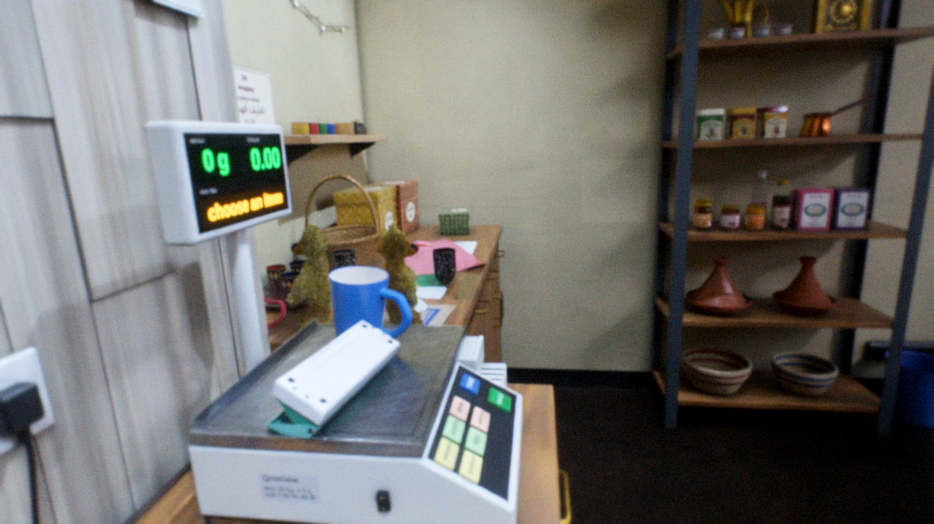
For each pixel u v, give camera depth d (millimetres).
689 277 2476
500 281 2619
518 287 2612
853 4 2024
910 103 2177
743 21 2047
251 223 680
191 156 560
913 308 2360
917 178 1911
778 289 2429
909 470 1942
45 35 512
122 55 606
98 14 574
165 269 674
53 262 523
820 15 2039
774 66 2220
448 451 552
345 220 1962
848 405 2152
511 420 679
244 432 555
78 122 548
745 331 2496
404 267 1096
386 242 1082
